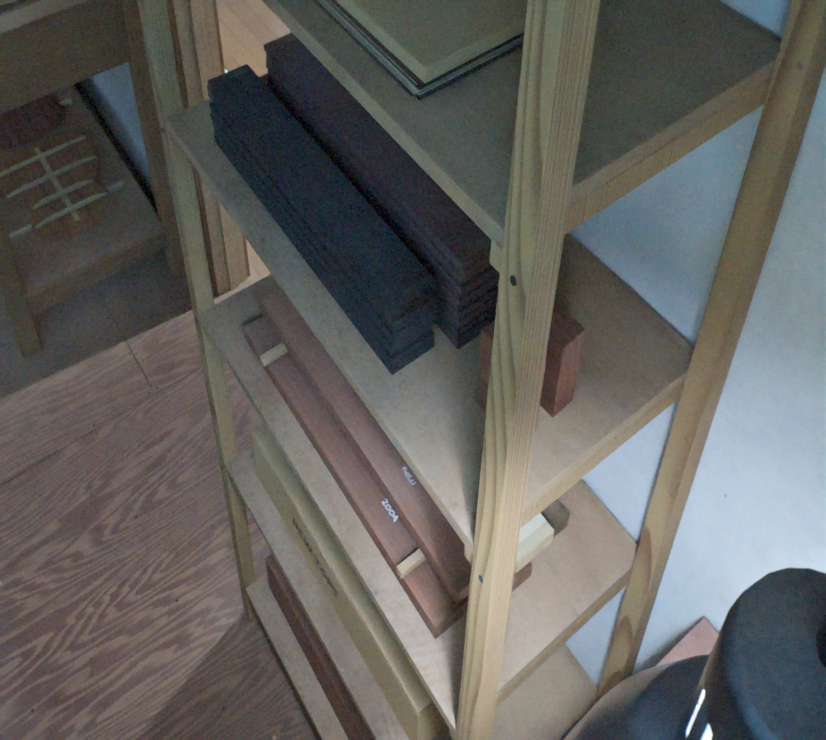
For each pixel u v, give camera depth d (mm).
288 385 1495
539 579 1300
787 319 973
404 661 1493
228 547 2395
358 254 1061
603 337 1107
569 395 1030
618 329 1116
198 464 2564
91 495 2497
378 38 808
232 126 1271
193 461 2570
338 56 834
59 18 2391
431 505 1301
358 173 1173
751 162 892
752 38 855
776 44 849
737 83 808
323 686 1993
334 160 1224
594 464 1030
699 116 791
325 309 1136
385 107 783
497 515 849
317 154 1183
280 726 2099
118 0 2472
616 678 1458
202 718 2111
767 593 299
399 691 1490
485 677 1031
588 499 1387
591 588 1292
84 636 2237
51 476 2537
